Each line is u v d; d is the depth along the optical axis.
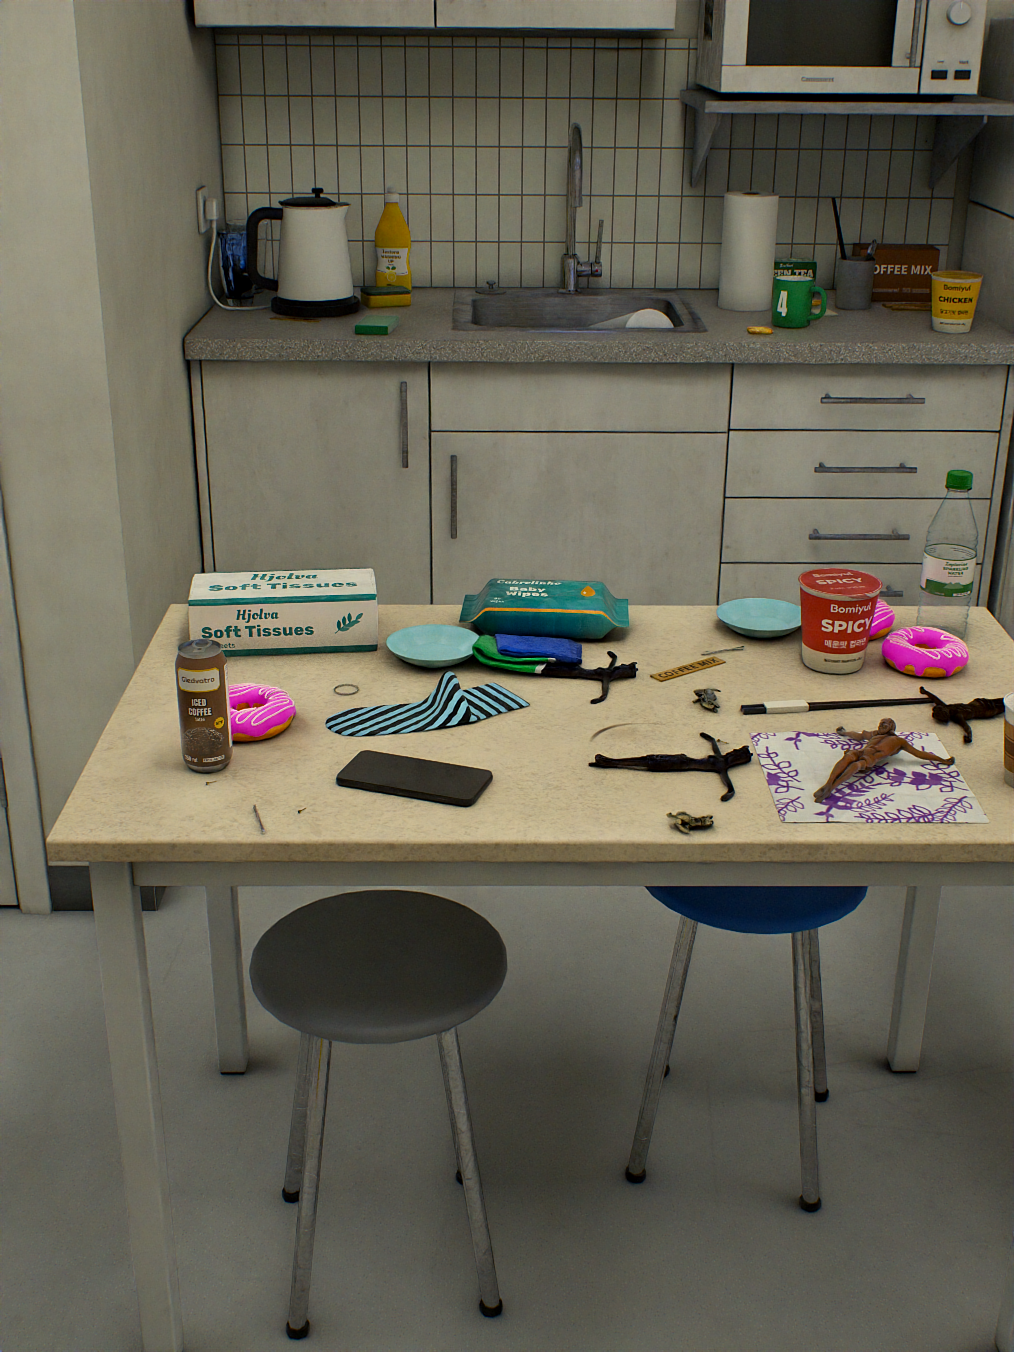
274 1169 2.136
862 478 3.116
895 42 2.936
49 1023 2.437
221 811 1.563
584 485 3.113
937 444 3.091
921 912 2.229
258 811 1.564
